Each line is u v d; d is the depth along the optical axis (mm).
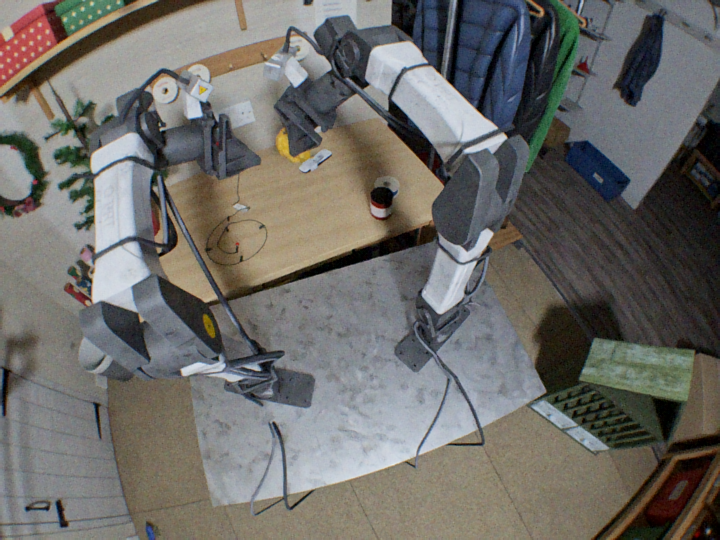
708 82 871
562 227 1828
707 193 2106
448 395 582
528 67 671
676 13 806
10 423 524
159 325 209
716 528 354
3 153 497
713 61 756
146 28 551
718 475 488
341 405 577
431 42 813
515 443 1144
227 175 424
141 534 855
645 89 1392
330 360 630
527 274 1631
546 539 861
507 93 665
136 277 200
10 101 413
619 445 889
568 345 1383
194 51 689
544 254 1706
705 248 1728
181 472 1073
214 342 275
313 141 480
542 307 1513
